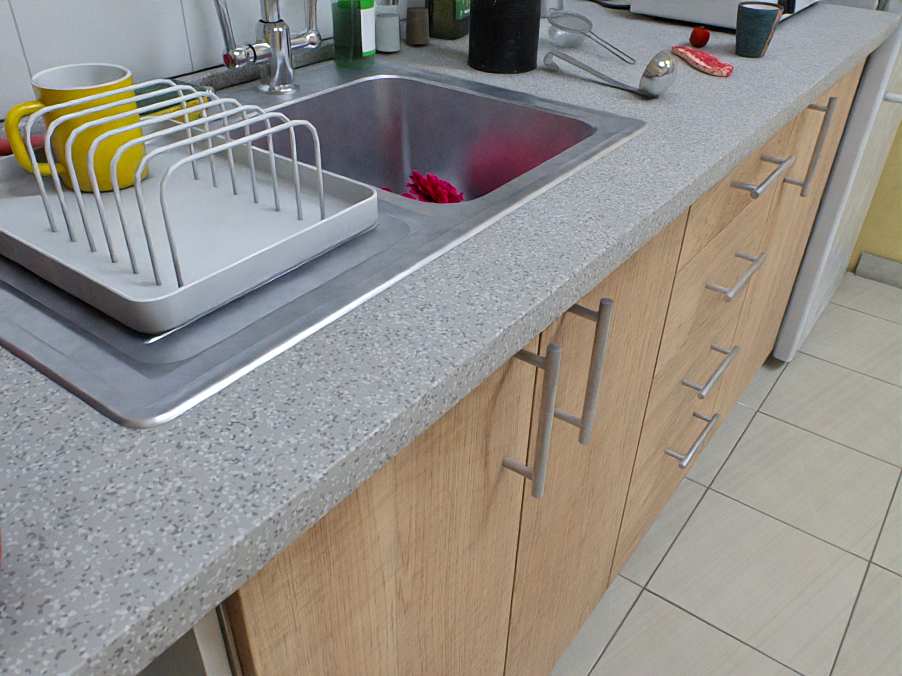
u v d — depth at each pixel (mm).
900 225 2335
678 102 969
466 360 497
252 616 469
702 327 1204
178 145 531
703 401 1438
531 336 570
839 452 1766
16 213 654
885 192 2318
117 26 852
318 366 487
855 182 1736
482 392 625
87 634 325
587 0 1513
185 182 717
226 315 540
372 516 548
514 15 1017
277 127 562
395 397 462
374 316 537
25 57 785
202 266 585
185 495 392
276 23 910
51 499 388
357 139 1040
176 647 499
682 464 1279
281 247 569
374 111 1047
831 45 1245
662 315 987
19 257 574
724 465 1722
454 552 699
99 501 387
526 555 881
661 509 1485
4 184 697
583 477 958
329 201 687
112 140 670
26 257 566
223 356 488
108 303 516
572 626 1213
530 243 635
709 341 1286
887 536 1559
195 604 360
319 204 684
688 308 1086
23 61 785
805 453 1761
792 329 1934
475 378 518
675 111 938
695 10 1311
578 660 1311
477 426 641
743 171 1062
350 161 1041
